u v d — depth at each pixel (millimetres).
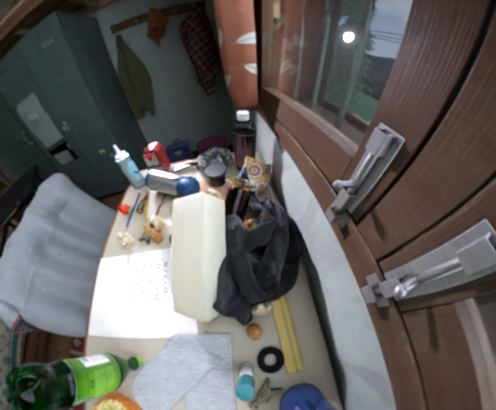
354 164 136
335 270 208
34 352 396
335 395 155
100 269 313
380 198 114
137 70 943
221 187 470
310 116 209
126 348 210
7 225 546
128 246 352
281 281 285
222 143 1702
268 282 231
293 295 281
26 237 218
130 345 215
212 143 1726
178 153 1536
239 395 122
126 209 407
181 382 180
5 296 117
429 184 65
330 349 217
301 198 304
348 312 174
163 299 280
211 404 159
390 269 103
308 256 305
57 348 552
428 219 69
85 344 197
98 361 118
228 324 253
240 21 204
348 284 177
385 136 82
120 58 778
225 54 267
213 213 253
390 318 97
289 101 267
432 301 61
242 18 198
